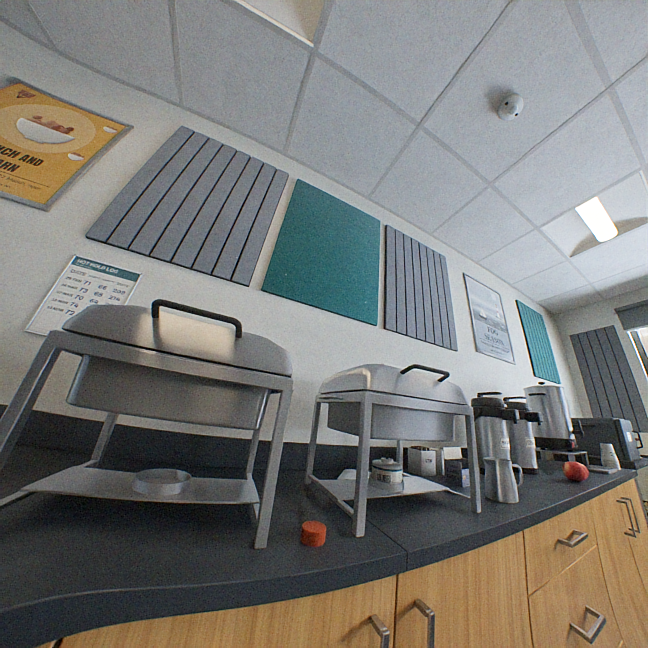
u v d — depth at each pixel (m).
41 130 0.669
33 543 0.197
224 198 0.941
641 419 1.639
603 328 2.063
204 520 0.331
